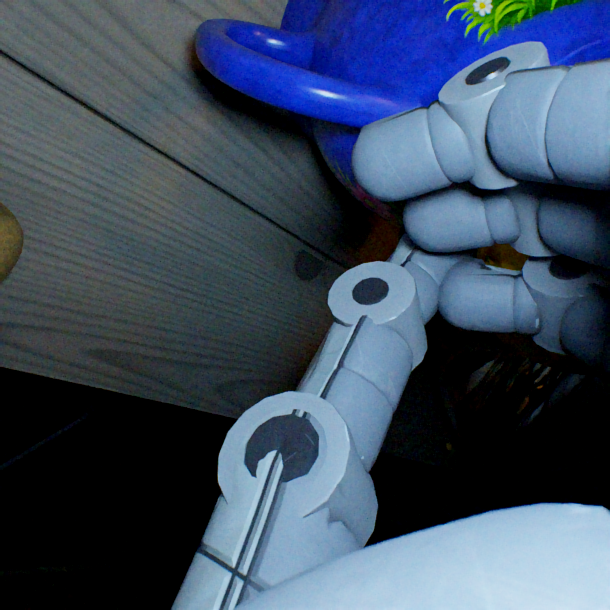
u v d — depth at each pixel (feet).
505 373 0.923
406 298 0.318
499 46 0.421
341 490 0.246
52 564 5.831
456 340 0.971
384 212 0.578
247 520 0.238
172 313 0.914
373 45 0.491
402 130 0.262
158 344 0.945
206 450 5.729
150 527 6.201
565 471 1.173
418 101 0.457
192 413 5.250
